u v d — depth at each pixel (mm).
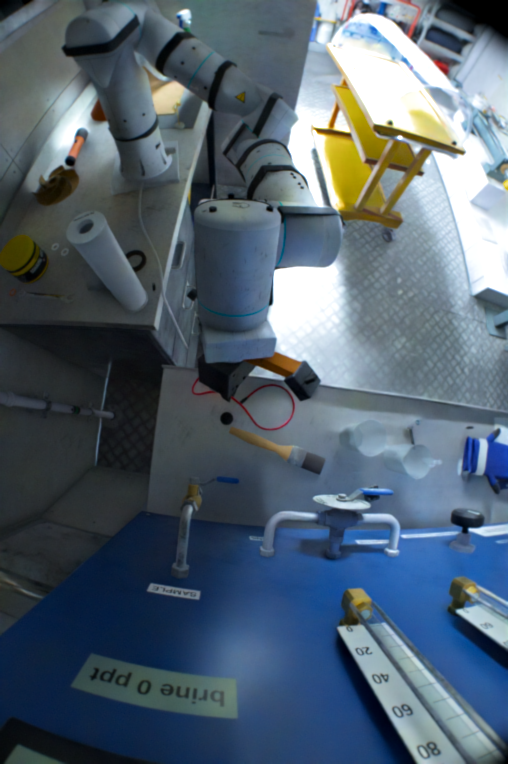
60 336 726
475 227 1493
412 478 587
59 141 661
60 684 115
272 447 585
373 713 111
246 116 442
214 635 201
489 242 1479
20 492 829
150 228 622
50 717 89
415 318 1562
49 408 880
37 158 602
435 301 1579
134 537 398
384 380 1512
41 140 600
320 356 1528
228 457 596
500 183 1290
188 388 614
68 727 87
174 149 600
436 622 201
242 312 326
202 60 338
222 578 310
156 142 548
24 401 745
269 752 90
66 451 1145
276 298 1570
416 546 424
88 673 132
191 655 172
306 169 1711
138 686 131
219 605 250
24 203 624
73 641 159
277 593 282
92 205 636
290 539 469
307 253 357
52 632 161
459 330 1556
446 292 1589
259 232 250
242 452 598
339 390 613
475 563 322
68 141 681
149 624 203
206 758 85
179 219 640
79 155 668
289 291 1576
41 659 131
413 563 353
